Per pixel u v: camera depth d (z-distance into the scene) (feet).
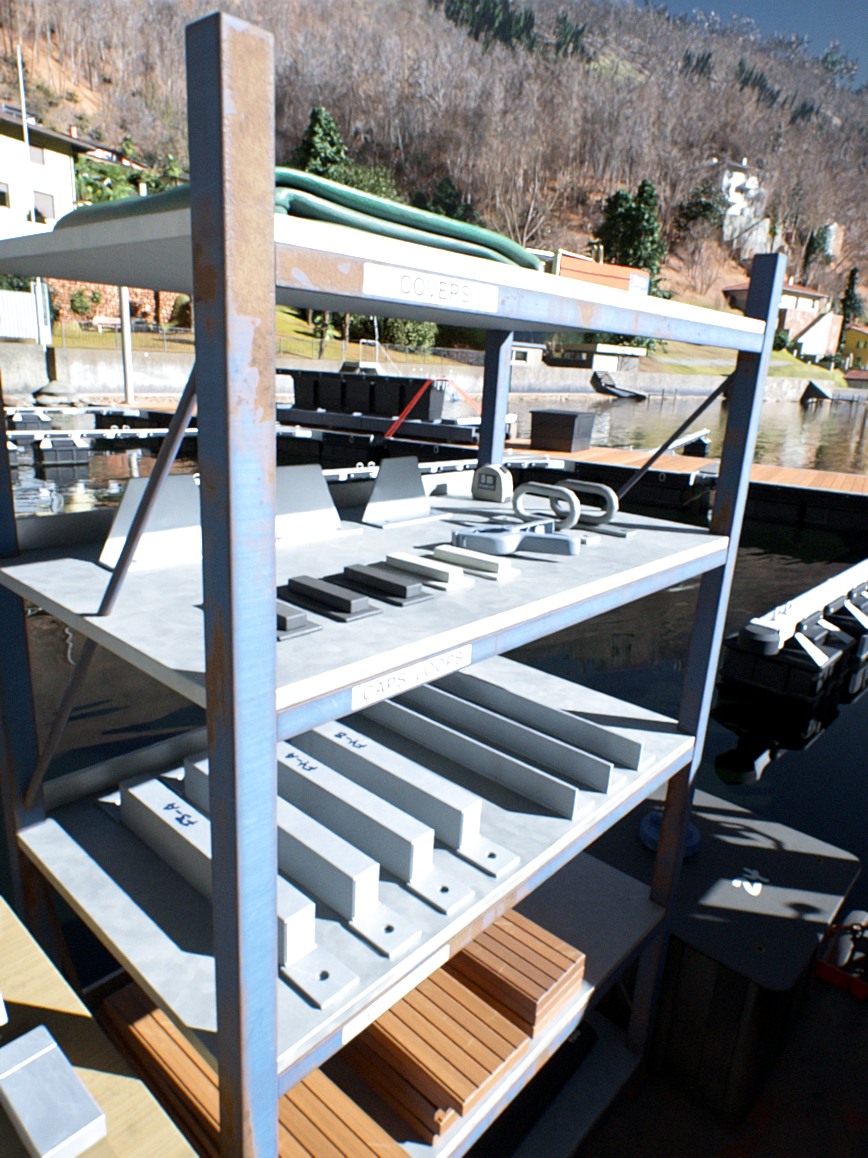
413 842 2.982
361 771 3.621
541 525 3.680
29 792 3.132
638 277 3.446
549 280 2.373
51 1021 2.374
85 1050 2.283
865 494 35.730
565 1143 4.506
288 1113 3.100
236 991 2.056
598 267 3.298
